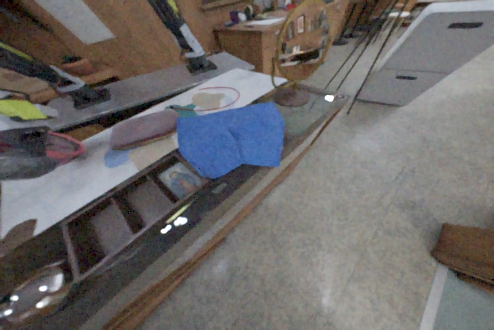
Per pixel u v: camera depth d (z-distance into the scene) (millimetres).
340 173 1117
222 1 1181
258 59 1298
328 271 773
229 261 846
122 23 909
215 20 1266
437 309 653
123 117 1269
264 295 742
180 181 268
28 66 378
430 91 1615
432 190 969
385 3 2852
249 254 857
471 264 624
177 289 793
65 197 280
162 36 1089
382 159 1153
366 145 1253
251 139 319
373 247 816
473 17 850
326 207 974
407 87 1325
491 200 897
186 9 1078
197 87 513
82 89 523
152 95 560
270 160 279
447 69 1100
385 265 764
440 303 664
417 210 906
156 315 739
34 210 269
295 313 692
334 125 1445
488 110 1352
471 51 969
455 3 960
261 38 1109
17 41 714
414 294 689
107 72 833
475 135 1199
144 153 333
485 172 1005
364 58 2298
